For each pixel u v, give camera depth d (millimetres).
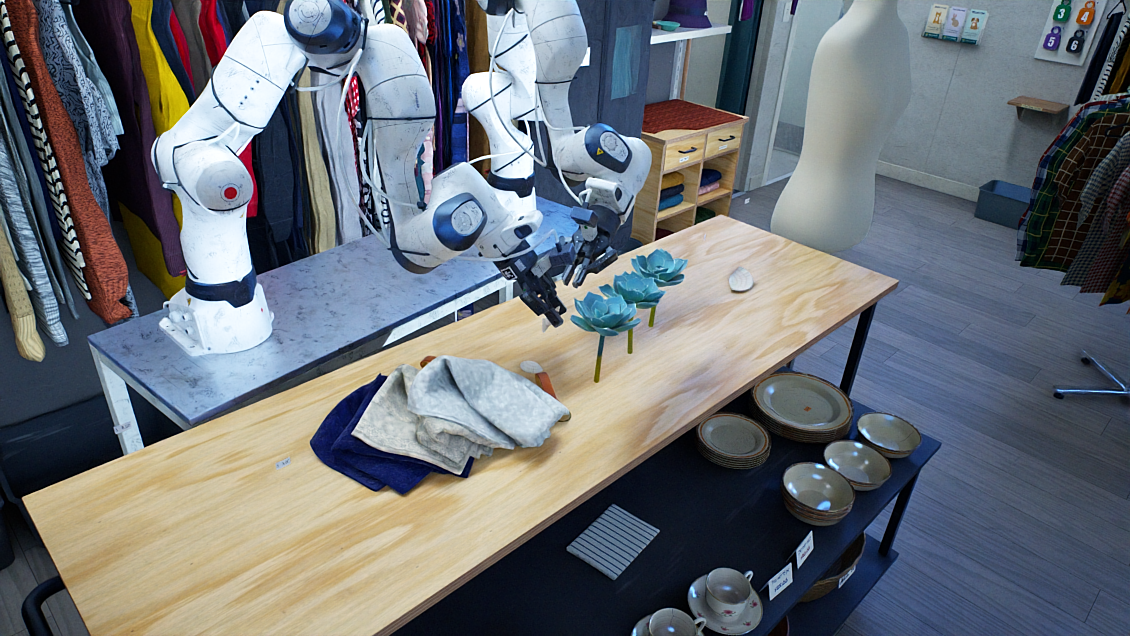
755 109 4993
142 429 2679
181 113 1781
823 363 3376
